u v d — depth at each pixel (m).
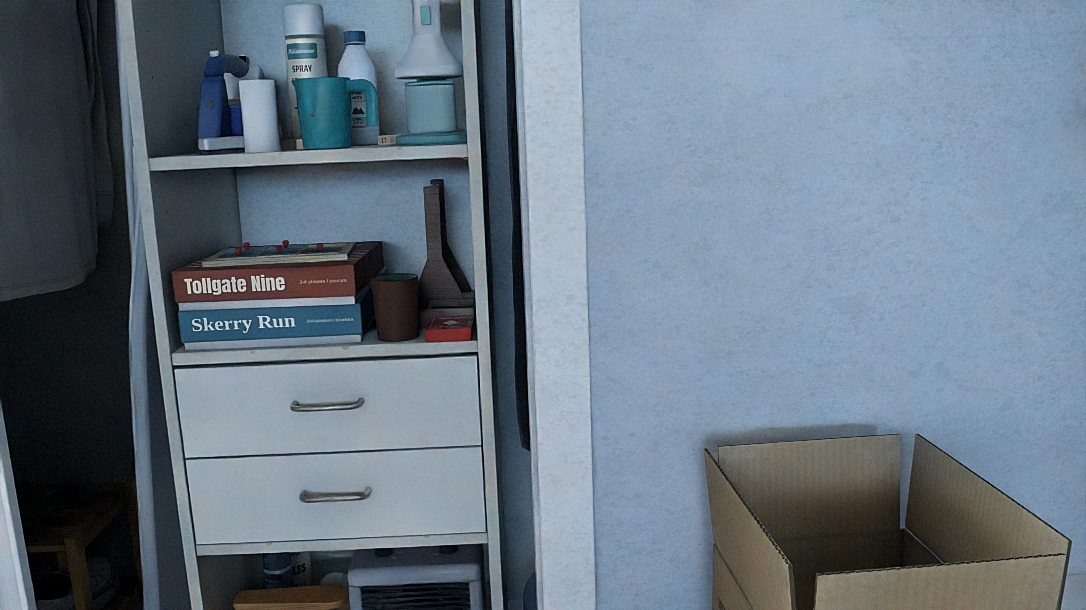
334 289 1.313
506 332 1.752
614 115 0.943
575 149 0.935
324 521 1.369
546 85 0.922
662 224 0.967
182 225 1.382
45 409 1.747
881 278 0.988
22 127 1.338
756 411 1.012
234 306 1.319
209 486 1.352
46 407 1.747
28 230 1.303
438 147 1.270
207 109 1.298
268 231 1.697
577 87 0.923
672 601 1.054
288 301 1.319
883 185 0.968
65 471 1.773
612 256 0.972
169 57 1.350
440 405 1.341
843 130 0.955
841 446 0.931
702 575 1.049
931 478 0.888
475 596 1.427
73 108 1.451
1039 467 1.040
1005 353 1.011
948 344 1.006
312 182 1.682
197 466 1.345
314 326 1.328
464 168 1.688
